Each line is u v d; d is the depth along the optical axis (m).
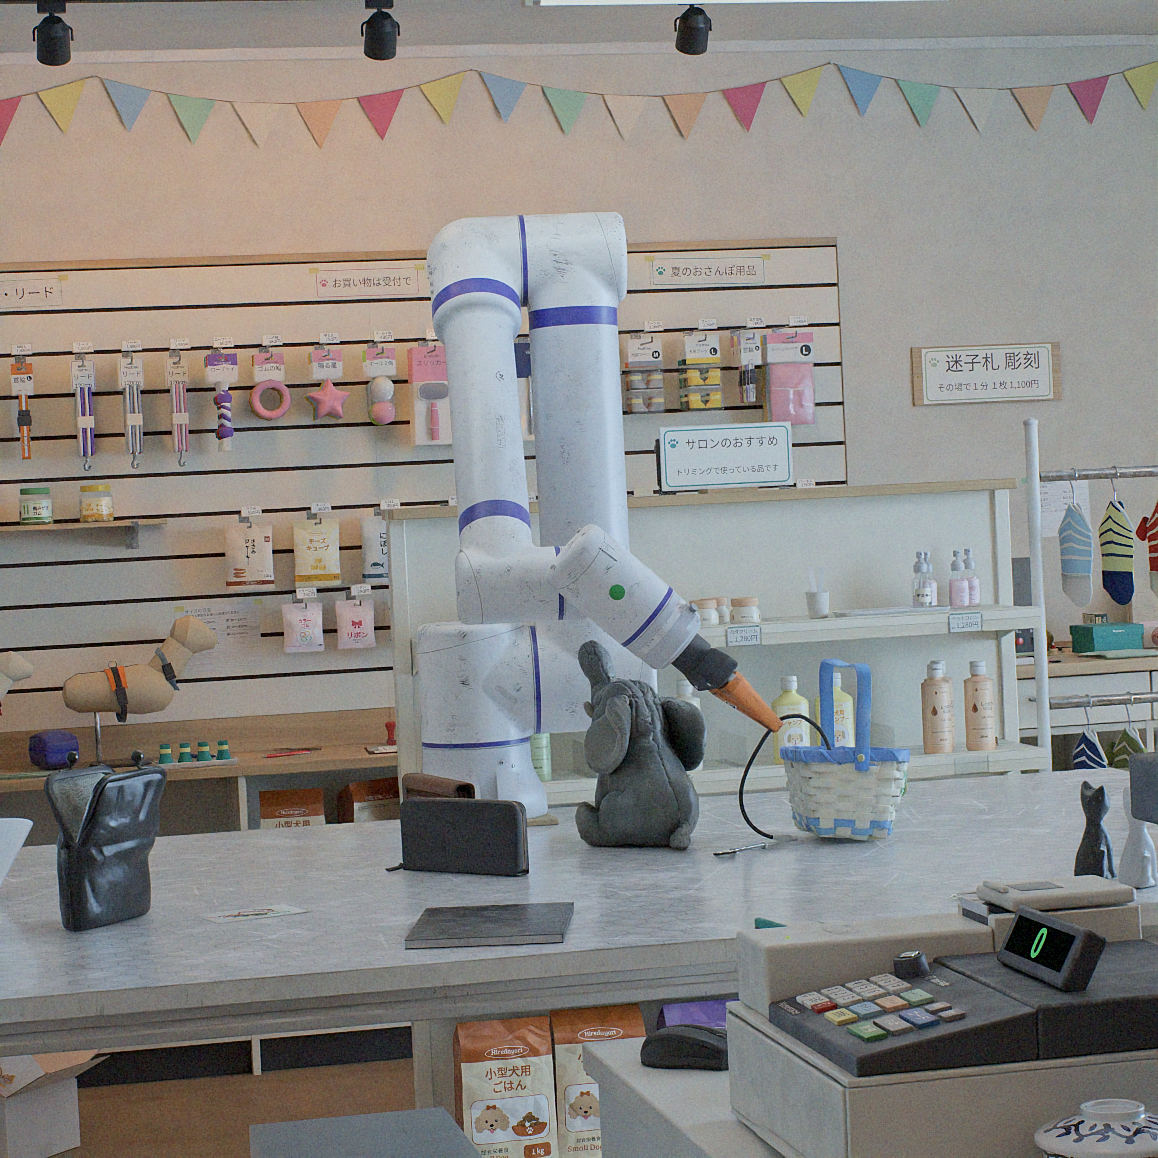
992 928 2.474
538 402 4.133
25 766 6.793
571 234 4.108
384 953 3.013
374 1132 3.619
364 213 6.958
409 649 5.217
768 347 7.036
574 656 4.085
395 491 6.968
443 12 6.504
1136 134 7.373
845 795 3.701
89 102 6.814
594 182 7.077
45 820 6.819
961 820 3.900
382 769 6.987
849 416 7.228
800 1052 2.295
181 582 6.864
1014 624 5.224
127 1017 2.882
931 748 5.230
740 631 5.115
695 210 7.132
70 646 6.828
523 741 4.113
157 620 6.854
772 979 2.427
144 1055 6.565
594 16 6.663
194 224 6.873
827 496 5.325
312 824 6.721
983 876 3.361
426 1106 5.243
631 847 3.784
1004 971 2.363
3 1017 2.846
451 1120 3.666
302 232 6.928
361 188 6.956
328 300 6.939
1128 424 7.387
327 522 6.853
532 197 7.045
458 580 3.791
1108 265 7.365
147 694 6.674
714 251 7.122
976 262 7.290
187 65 6.861
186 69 6.861
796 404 7.044
